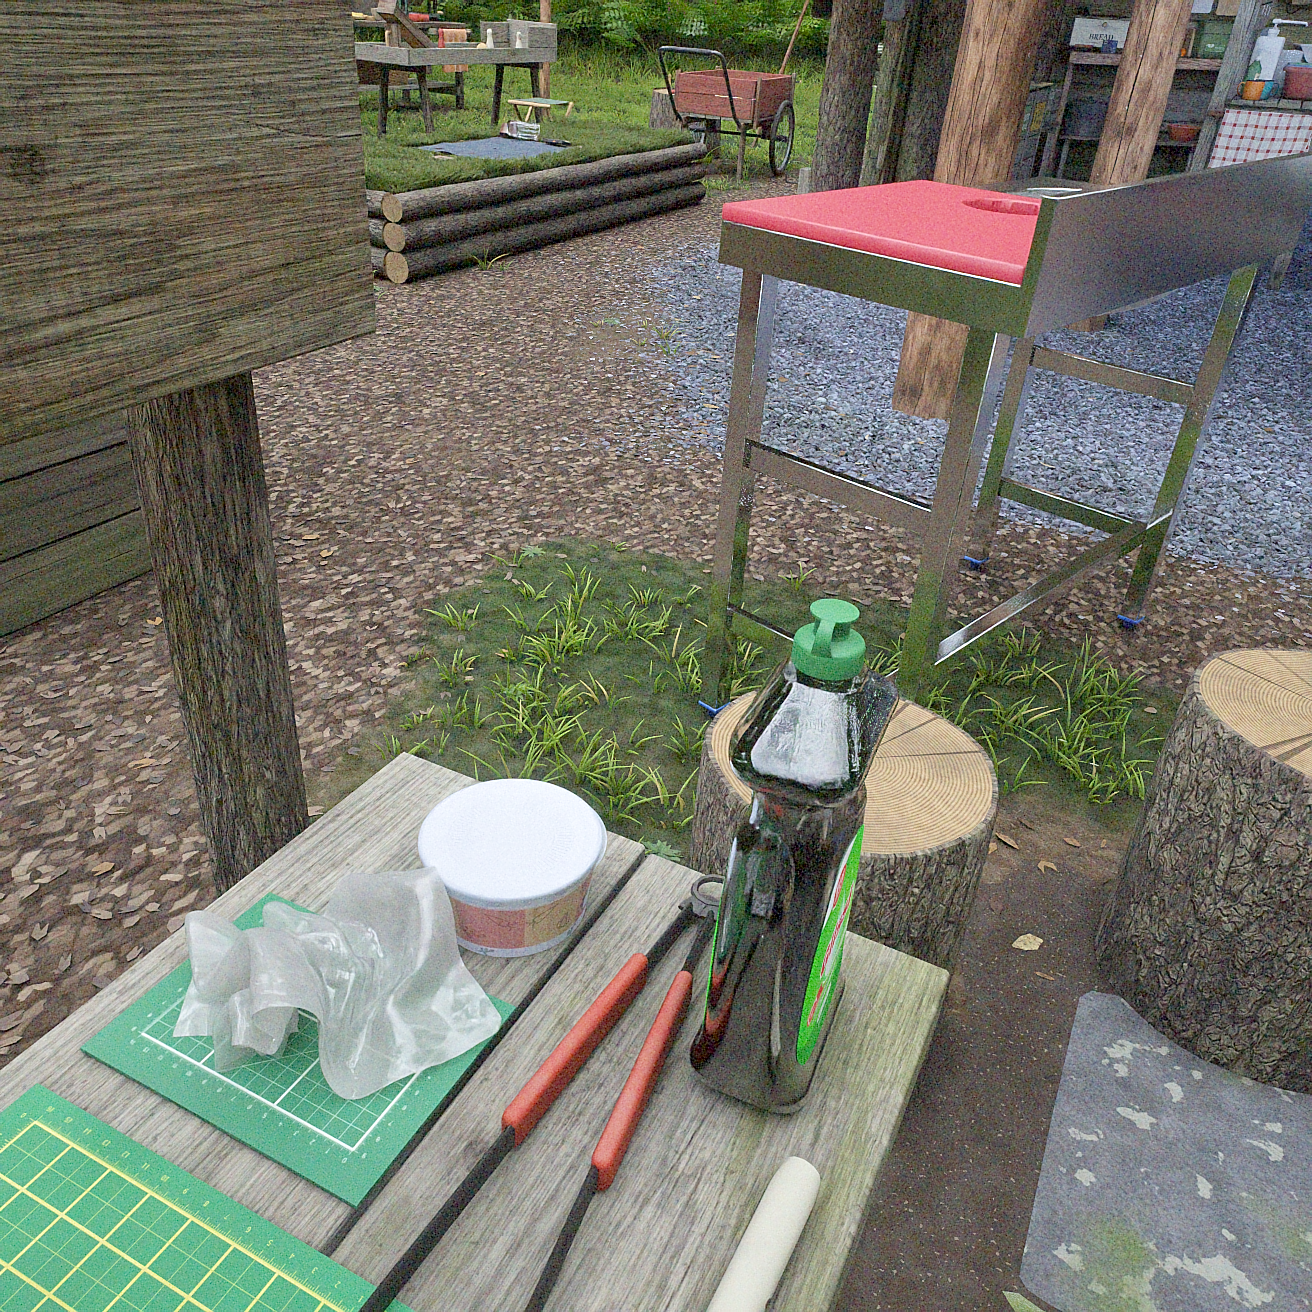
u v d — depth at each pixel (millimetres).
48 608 2168
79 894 1546
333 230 595
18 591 2100
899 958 668
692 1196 529
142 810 1702
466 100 11172
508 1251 501
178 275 516
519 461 3045
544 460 3064
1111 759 1956
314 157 569
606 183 5942
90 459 2156
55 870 1580
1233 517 3012
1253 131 5329
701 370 3888
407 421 3259
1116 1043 1430
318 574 2401
